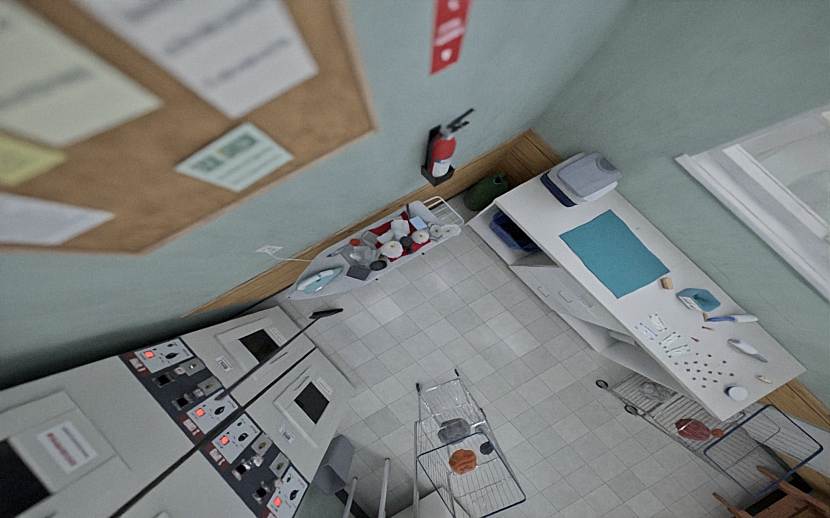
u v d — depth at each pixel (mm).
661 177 964
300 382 1475
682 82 717
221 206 547
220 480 857
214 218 567
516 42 559
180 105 312
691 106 741
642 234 1143
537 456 1899
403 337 1968
